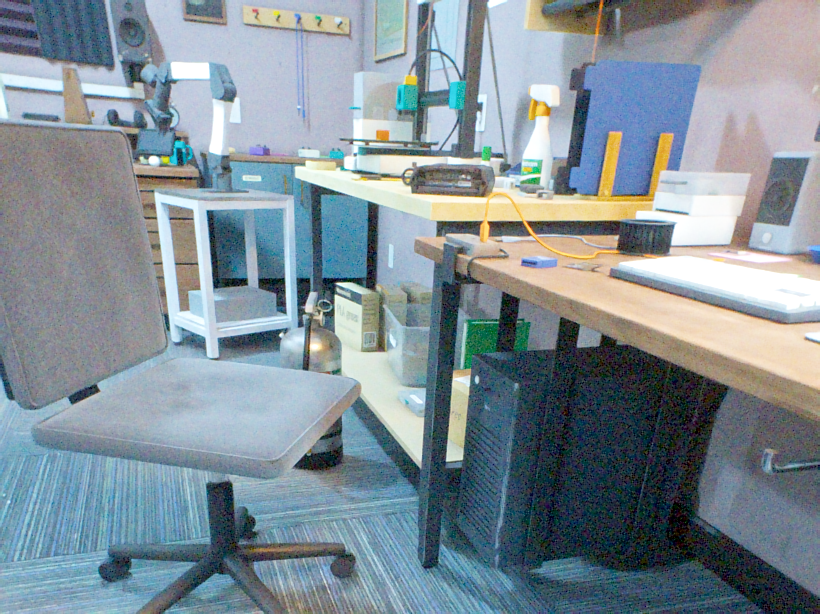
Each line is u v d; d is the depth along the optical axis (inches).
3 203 42.19
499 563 54.42
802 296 30.45
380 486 79.27
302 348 76.13
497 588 61.73
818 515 55.20
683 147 60.67
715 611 60.25
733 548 63.10
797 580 57.67
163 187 125.47
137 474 79.62
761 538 60.62
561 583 62.93
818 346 26.15
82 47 135.75
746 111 58.30
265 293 126.81
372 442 91.04
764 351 25.28
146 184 124.49
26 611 56.56
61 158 46.65
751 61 57.65
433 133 119.10
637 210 59.99
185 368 56.76
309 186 100.92
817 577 55.89
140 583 60.46
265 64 146.35
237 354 125.41
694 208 51.06
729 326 28.77
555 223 59.62
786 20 54.80
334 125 154.96
